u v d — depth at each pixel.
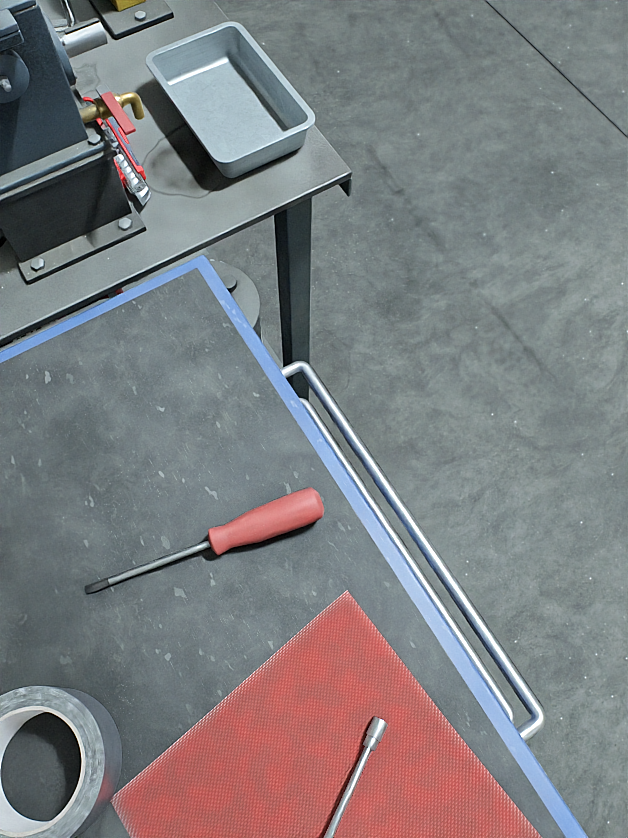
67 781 0.520
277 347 1.784
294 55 2.210
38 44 0.618
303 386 1.434
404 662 0.556
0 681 0.548
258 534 0.572
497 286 1.864
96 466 0.620
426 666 0.555
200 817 0.510
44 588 0.577
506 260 1.898
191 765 0.524
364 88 2.154
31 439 0.630
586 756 1.409
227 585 0.579
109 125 0.869
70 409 0.642
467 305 1.839
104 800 0.494
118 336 0.674
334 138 2.070
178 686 0.547
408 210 1.964
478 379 1.751
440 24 2.273
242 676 0.551
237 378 0.656
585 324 1.818
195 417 0.640
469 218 1.955
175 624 0.566
